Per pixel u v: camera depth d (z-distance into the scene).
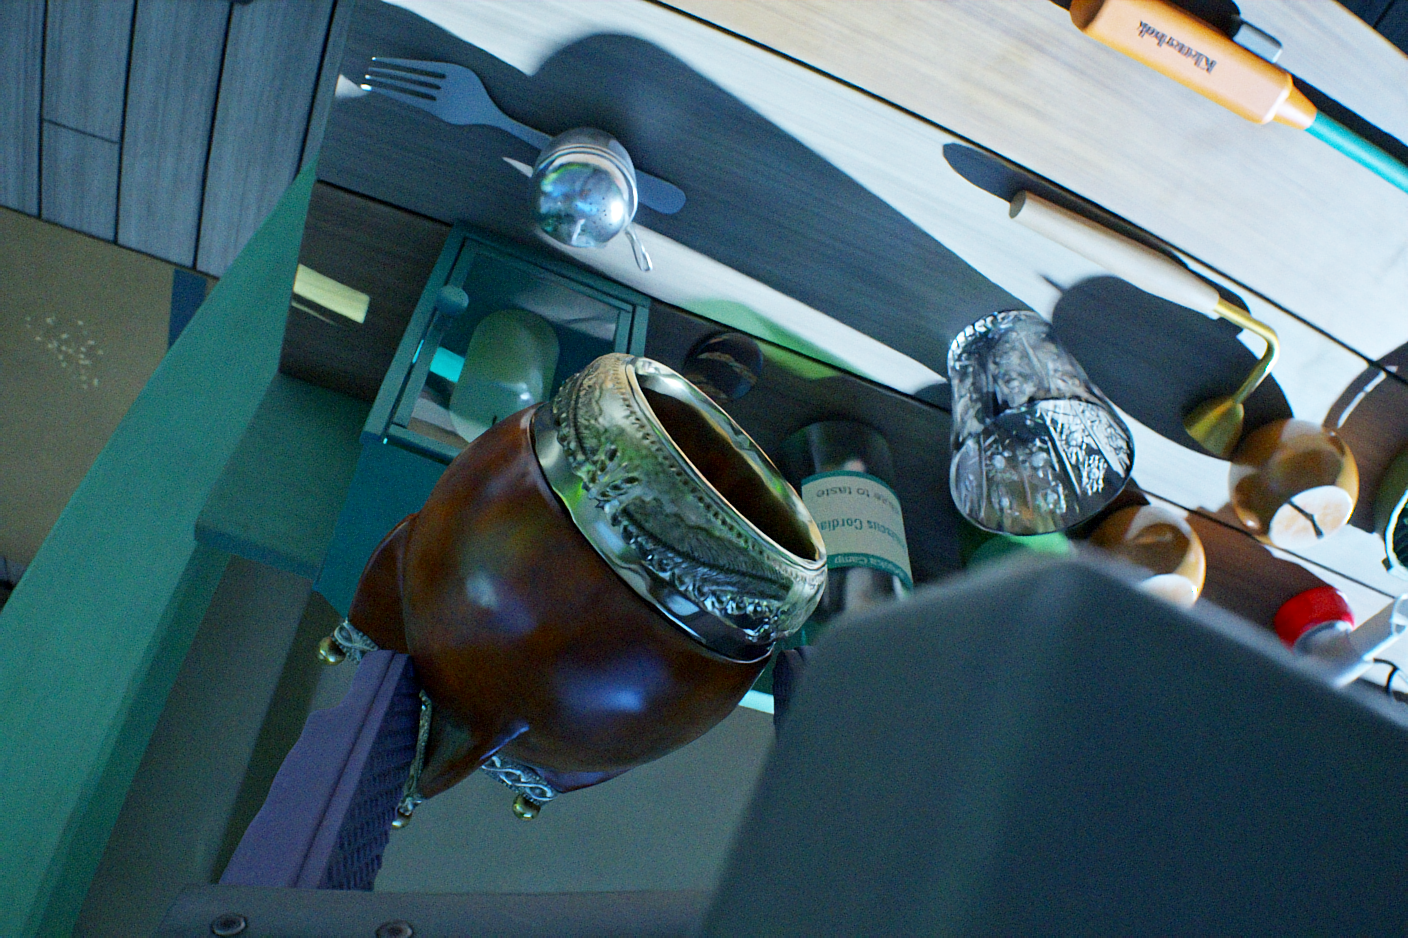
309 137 1.371
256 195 1.438
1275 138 0.437
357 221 0.501
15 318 1.604
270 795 0.156
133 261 1.517
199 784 0.631
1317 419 0.554
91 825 0.440
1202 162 0.450
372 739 0.177
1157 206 0.469
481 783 0.719
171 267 1.524
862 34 0.423
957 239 0.491
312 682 0.721
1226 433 0.528
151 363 1.664
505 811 0.710
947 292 0.513
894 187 0.474
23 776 0.415
